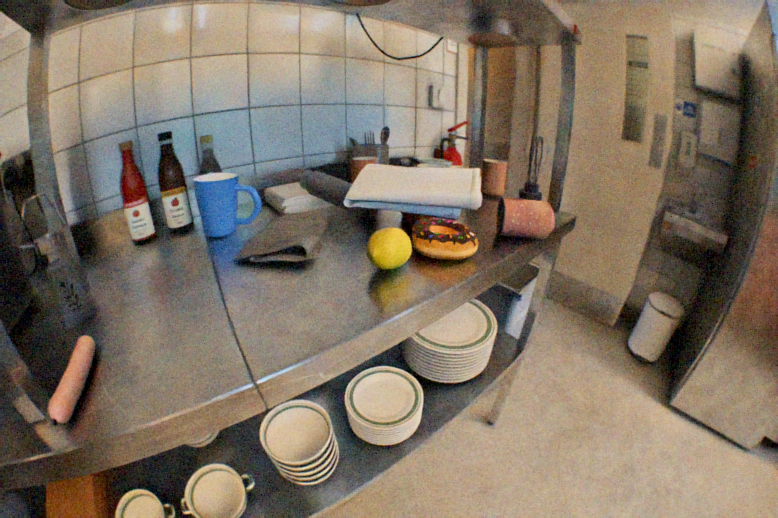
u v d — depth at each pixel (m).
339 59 0.724
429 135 1.055
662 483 0.566
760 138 0.424
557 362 1.310
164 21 0.394
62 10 0.103
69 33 0.234
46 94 0.161
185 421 0.170
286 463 0.389
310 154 0.793
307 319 0.282
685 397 0.785
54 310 0.239
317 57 0.683
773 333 0.393
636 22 0.827
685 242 0.971
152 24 0.378
